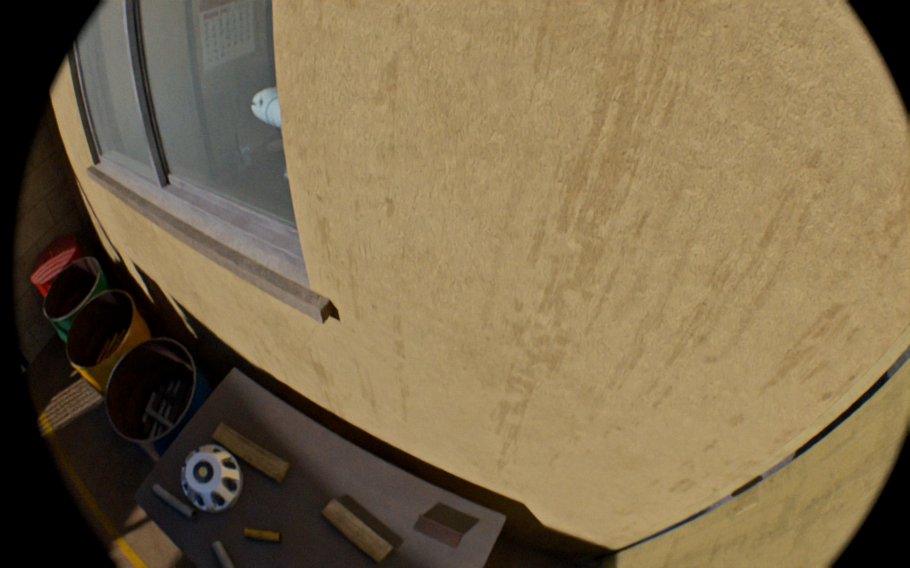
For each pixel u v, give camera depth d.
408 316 0.666
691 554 0.646
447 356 0.693
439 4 0.337
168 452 0.895
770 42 0.233
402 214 0.531
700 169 0.337
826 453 0.407
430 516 0.931
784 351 0.405
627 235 0.417
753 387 0.460
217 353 1.441
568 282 0.489
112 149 1.099
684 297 0.430
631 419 0.605
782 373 0.424
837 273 0.315
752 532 0.490
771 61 0.243
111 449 1.293
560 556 1.333
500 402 0.719
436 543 0.877
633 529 0.907
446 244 0.533
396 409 0.929
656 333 0.479
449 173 0.462
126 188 0.941
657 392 0.543
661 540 0.828
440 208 0.499
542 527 1.130
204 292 1.072
